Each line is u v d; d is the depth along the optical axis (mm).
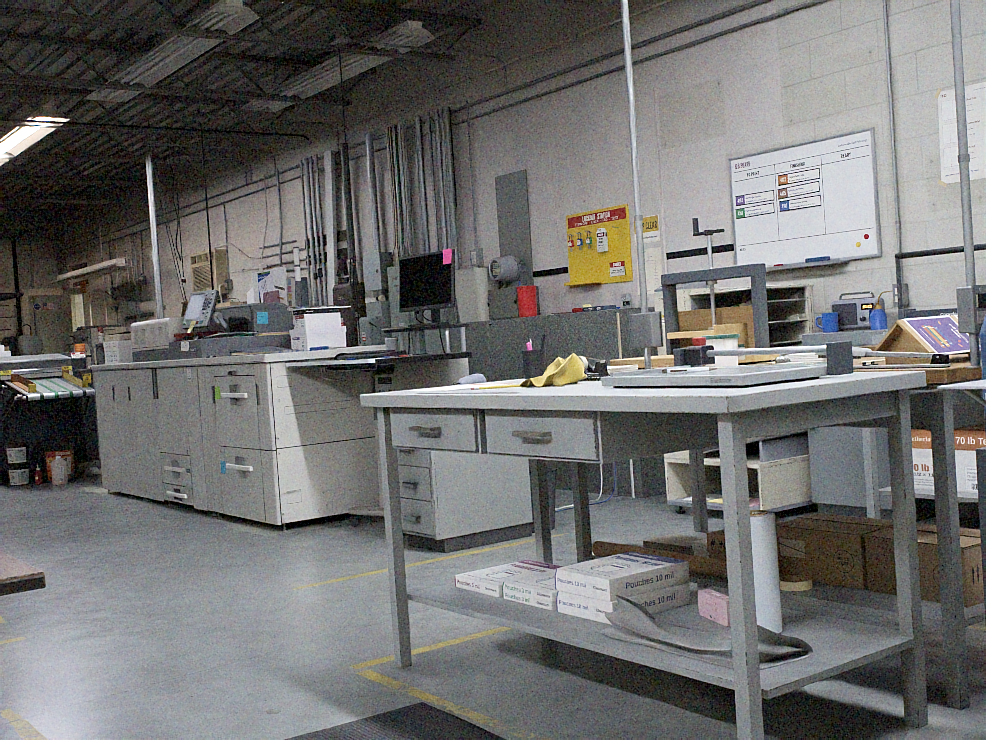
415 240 9080
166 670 3710
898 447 2738
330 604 4501
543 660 3533
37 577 1521
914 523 2752
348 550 5664
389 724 3020
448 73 8587
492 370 7839
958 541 2860
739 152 6364
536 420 2912
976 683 3045
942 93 5349
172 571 5425
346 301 9728
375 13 7758
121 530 6853
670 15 6714
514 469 5654
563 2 6826
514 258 7926
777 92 6123
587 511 4009
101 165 13224
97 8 7361
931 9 5366
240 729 3078
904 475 2732
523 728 2936
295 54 8844
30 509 8168
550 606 3259
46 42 7933
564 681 3306
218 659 3801
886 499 5365
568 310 7619
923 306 5508
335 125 10035
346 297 9723
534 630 3080
